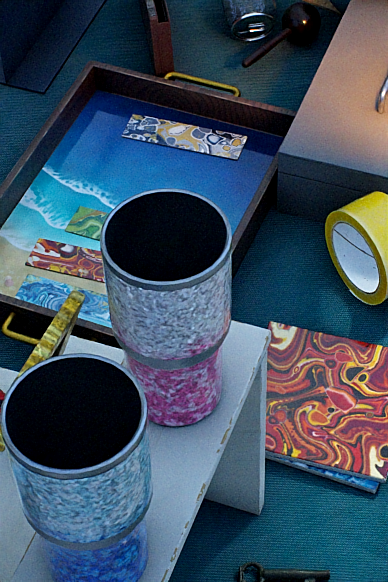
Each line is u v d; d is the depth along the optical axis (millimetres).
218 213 881
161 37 1529
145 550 885
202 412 971
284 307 1361
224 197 1454
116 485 774
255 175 1475
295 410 1257
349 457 1221
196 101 1528
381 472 1209
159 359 902
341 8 1611
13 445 763
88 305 1356
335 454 1223
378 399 1262
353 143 1386
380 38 1497
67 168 1491
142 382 944
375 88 1442
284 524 1195
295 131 1401
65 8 1690
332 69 1465
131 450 764
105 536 809
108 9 1692
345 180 1377
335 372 1285
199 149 1502
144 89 1547
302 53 1624
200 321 878
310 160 1374
